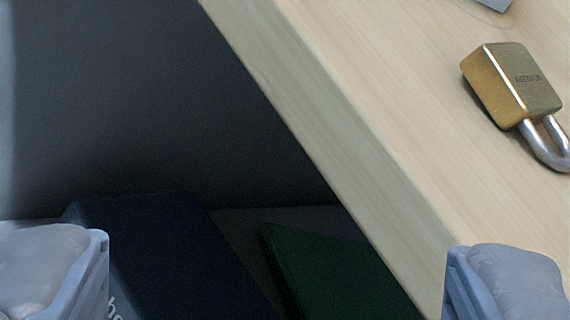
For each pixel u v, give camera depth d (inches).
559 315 4.62
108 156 34.65
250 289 33.40
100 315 5.17
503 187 16.14
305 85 16.11
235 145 38.30
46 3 27.93
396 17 18.75
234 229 40.13
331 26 16.89
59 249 4.95
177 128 35.53
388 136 15.21
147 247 32.07
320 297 38.67
